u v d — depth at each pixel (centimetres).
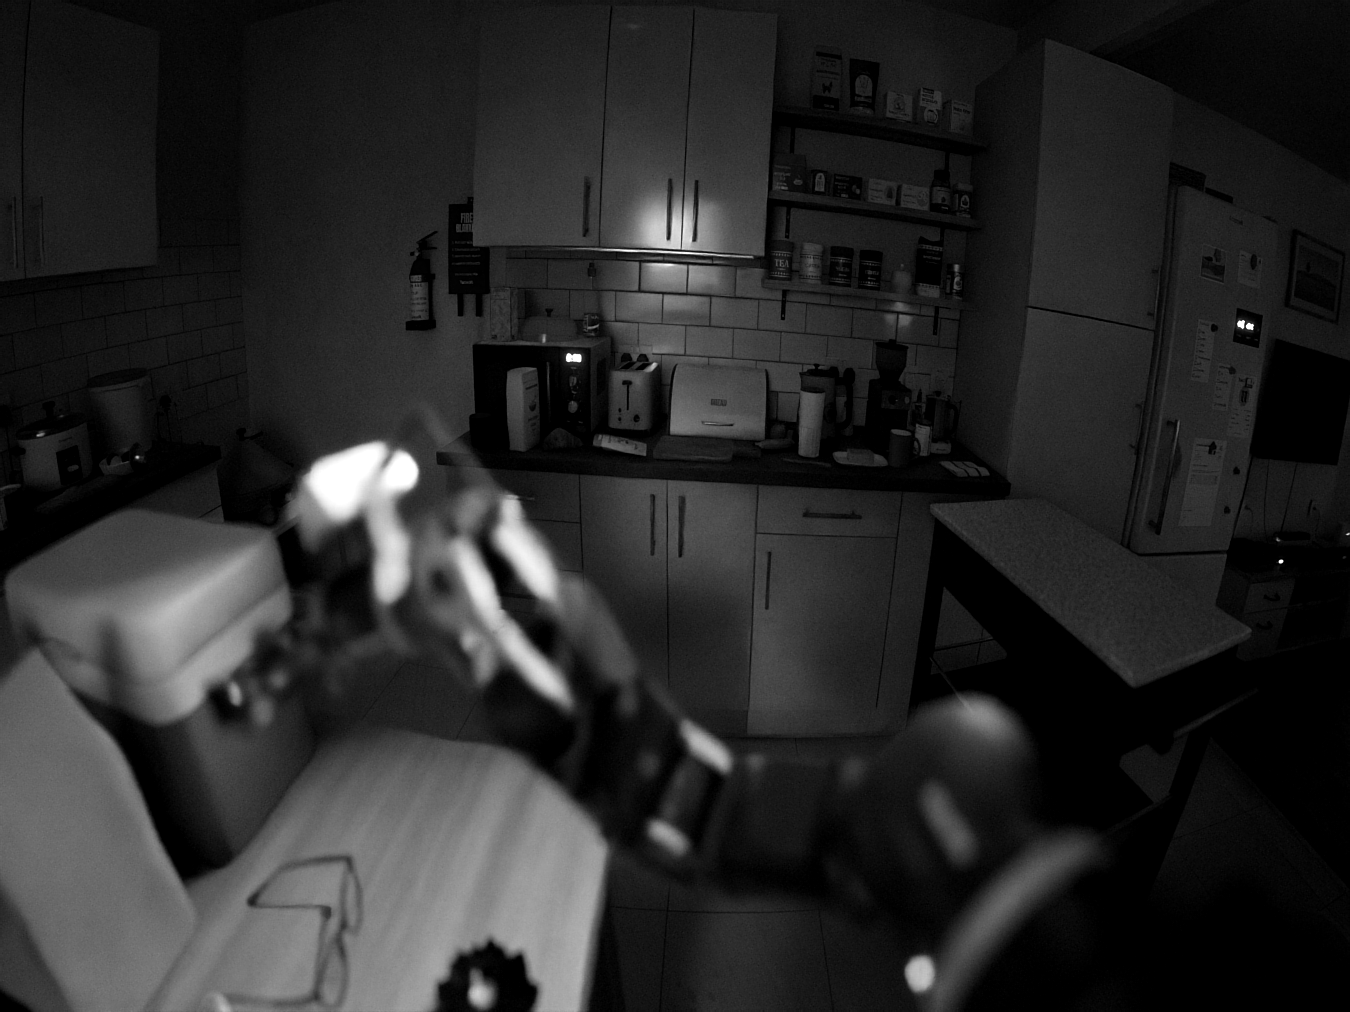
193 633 35.6
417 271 194.9
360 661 26.0
